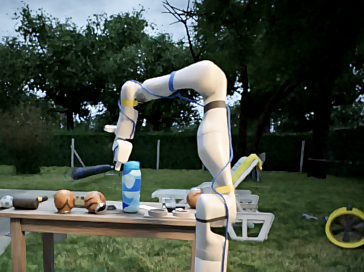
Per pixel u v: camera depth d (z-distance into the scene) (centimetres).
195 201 143.8
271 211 550.2
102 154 2008.2
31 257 299.4
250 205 426.8
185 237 126.9
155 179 1159.1
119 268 272.7
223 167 93.9
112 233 131.5
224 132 97.4
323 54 1159.7
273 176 1365.0
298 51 1280.4
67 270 270.1
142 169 1824.7
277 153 1845.7
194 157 1920.3
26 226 137.2
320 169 1271.1
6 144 1316.4
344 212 329.5
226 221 93.4
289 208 562.2
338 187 944.0
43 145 1375.8
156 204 159.6
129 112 125.6
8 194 736.5
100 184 963.8
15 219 136.4
